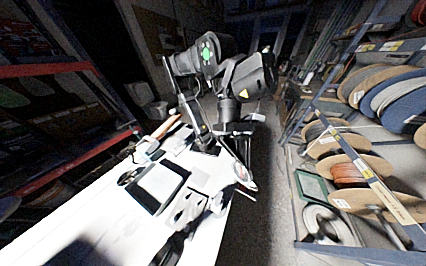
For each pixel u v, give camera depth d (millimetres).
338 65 799
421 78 450
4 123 841
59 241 281
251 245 755
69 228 302
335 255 479
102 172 1182
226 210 325
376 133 781
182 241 276
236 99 191
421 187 526
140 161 496
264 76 127
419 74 461
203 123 430
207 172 440
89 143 1146
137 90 1829
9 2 839
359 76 691
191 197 356
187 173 438
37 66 694
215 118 2321
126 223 309
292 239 773
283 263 684
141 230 296
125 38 2980
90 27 2801
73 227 304
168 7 2052
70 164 943
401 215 318
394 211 334
